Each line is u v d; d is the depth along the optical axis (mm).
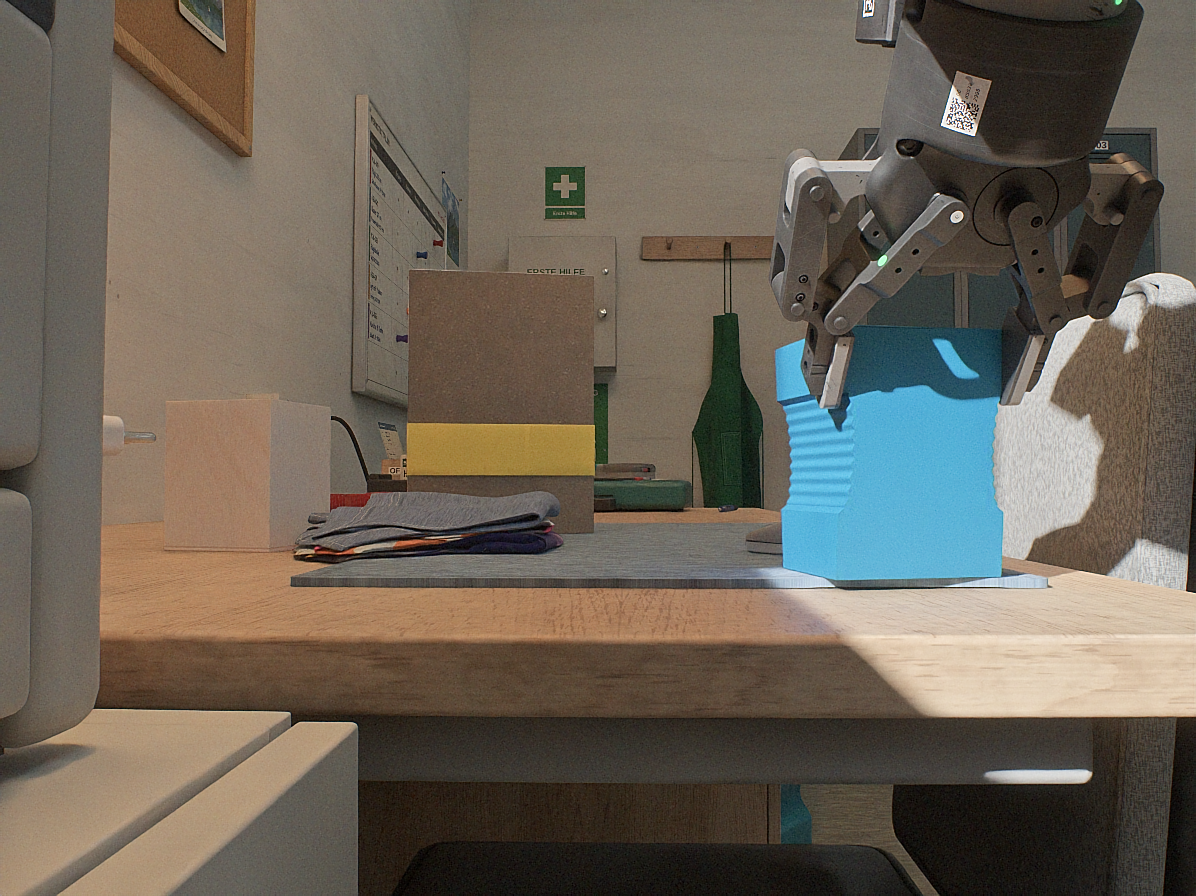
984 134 329
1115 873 512
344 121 2041
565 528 826
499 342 823
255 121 1553
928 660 303
